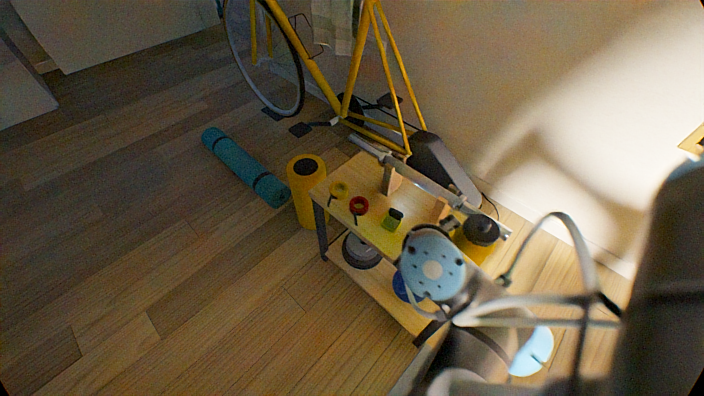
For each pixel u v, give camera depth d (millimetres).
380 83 1416
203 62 2163
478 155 1253
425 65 1180
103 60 2133
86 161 1462
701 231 100
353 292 1039
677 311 86
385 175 713
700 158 128
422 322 901
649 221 131
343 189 778
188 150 1522
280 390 845
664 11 649
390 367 886
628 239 1005
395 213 691
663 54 692
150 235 1183
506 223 1238
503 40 924
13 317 967
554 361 899
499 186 1268
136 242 1161
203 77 2017
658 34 678
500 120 1089
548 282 1067
